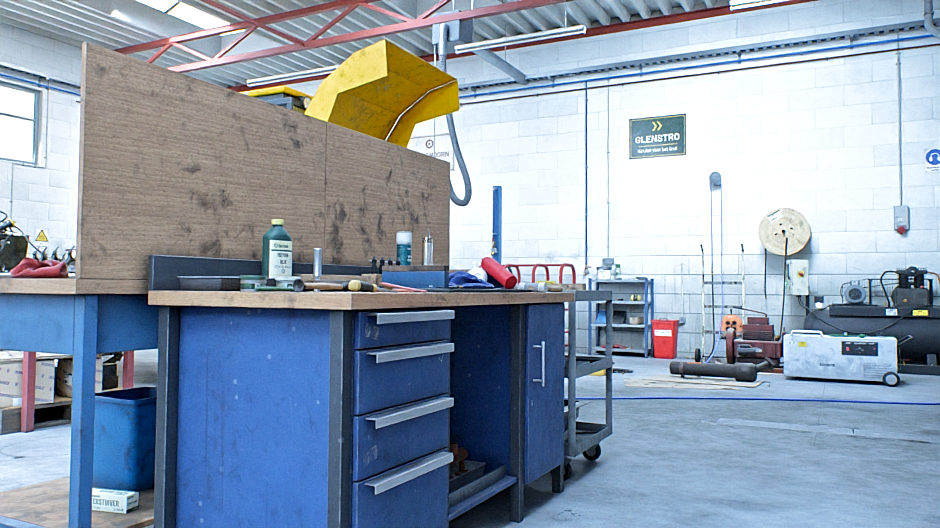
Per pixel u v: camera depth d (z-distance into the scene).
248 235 2.393
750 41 9.081
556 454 2.959
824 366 6.850
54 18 10.003
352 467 1.758
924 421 4.828
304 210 2.645
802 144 8.760
